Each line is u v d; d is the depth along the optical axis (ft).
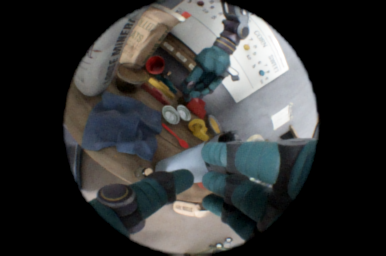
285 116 1.946
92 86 0.439
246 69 1.440
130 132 0.797
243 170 0.179
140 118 0.873
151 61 1.369
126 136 0.754
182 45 1.345
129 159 0.711
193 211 2.327
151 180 0.238
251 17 0.551
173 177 0.284
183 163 0.556
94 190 1.269
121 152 0.662
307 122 1.702
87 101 0.513
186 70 1.739
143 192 0.181
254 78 1.519
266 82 1.484
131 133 0.802
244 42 1.055
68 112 0.284
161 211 2.614
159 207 0.188
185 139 1.436
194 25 0.995
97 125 0.554
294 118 1.868
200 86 1.211
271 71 1.267
